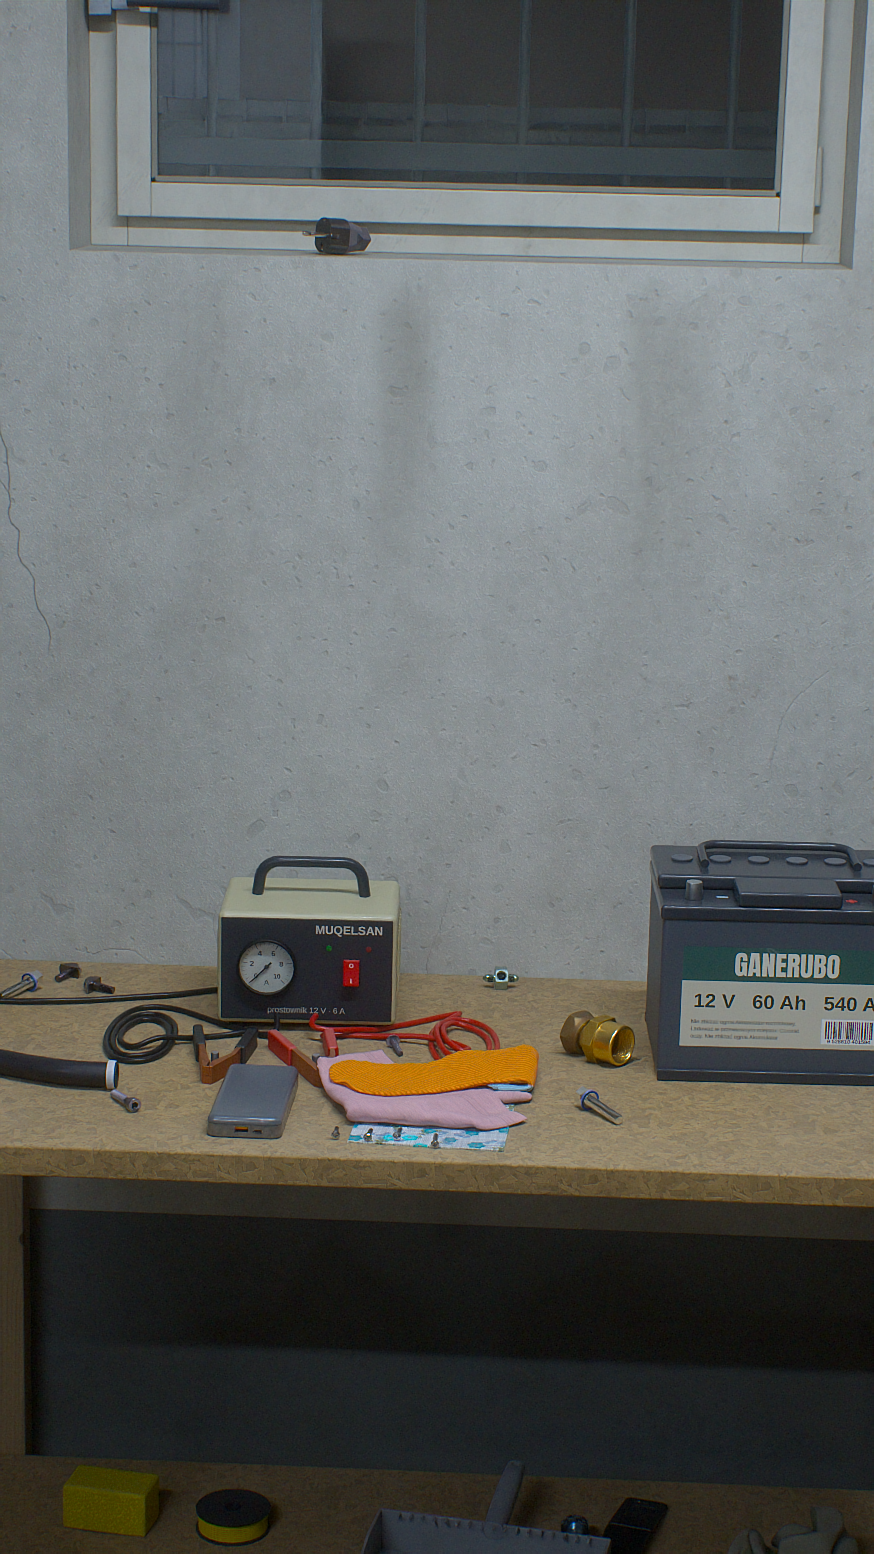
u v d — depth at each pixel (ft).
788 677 9.530
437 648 9.560
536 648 9.545
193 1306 10.161
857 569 9.434
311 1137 8.200
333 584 9.524
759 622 9.491
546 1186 8.043
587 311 9.274
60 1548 9.472
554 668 9.558
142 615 9.578
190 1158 8.071
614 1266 10.054
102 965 9.821
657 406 9.337
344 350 9.339
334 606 9.542
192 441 9.432
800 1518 9.795
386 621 9.546
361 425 9.395
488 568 9.488
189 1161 8.073
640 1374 10.146
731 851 9.118
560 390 9.338
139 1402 10.259
